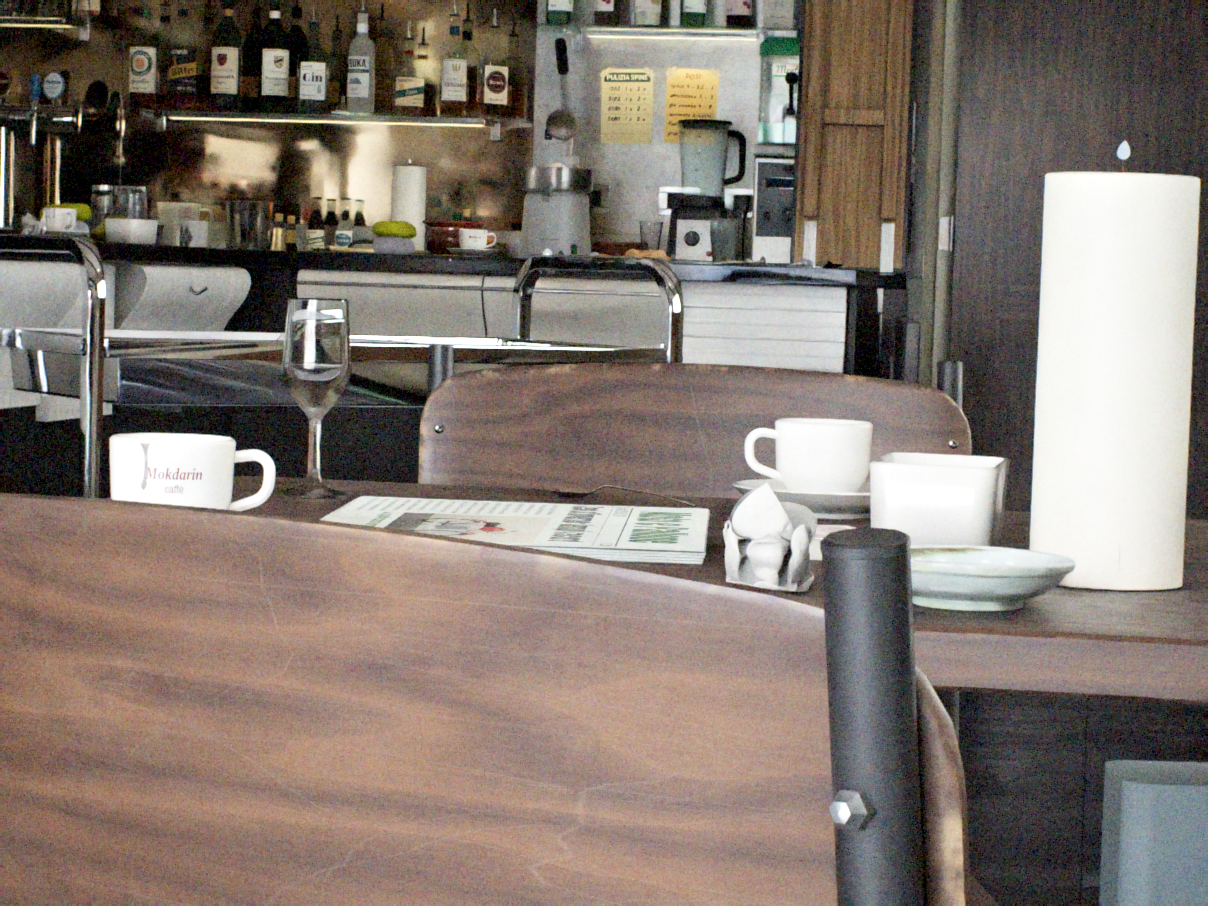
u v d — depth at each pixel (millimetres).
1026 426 8305
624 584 785
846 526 1651
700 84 8455
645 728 791
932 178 8367
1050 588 1347
